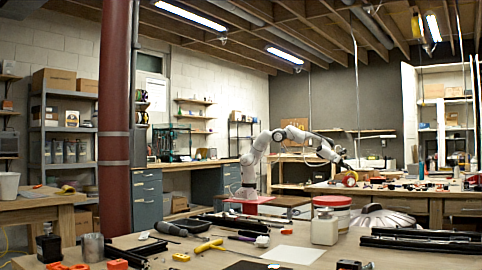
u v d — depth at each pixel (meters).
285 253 0.694
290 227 0.923
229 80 6.524
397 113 6.143
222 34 4.707
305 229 0.896
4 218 1.350
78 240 3.718
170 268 0.571
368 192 2.494
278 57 6.009
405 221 1.601
